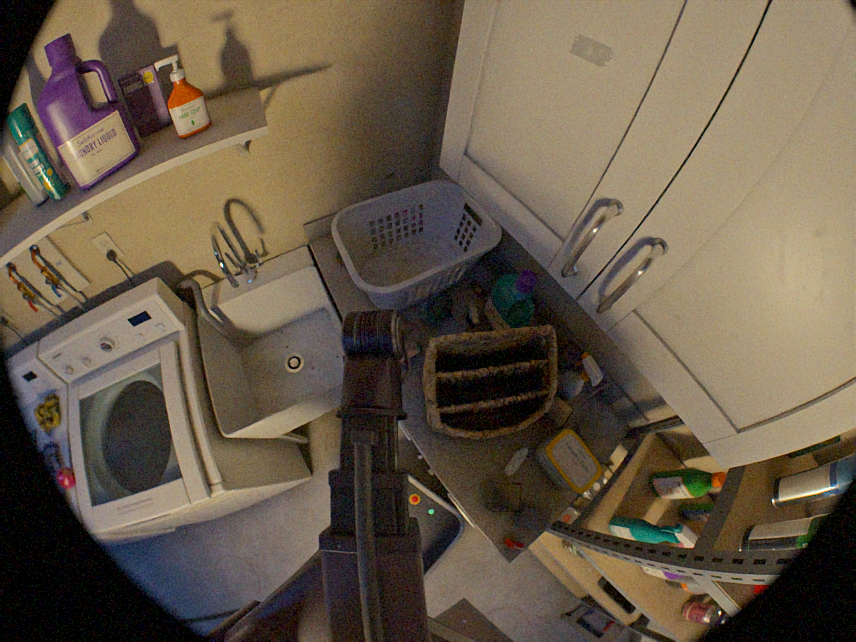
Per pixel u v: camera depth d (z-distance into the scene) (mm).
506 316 850
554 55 302
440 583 819
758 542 125
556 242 416
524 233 469
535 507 575
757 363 198
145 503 291
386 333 314
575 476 555
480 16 353
